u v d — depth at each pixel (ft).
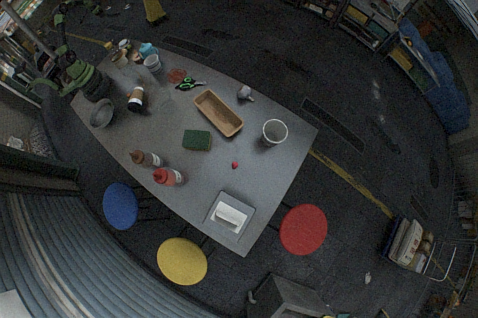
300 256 4.665
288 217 2.719
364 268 4.585
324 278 4.521
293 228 2.693
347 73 6.087
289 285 4.054
